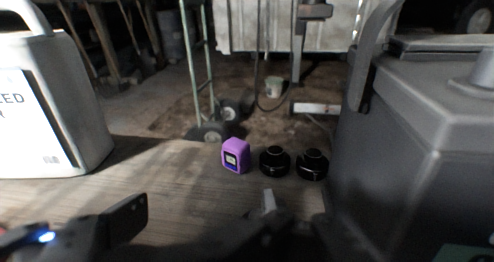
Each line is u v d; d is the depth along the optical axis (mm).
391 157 146
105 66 4021
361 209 192
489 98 105
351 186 220
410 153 125
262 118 2118
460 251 134
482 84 110
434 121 103
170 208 301
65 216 295
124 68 3866
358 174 203
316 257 88
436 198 119
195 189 330
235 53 4711
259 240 74
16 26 3573
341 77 3142
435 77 138
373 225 168
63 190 336
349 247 70
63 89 307
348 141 236
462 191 114
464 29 3852
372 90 183
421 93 118
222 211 295
